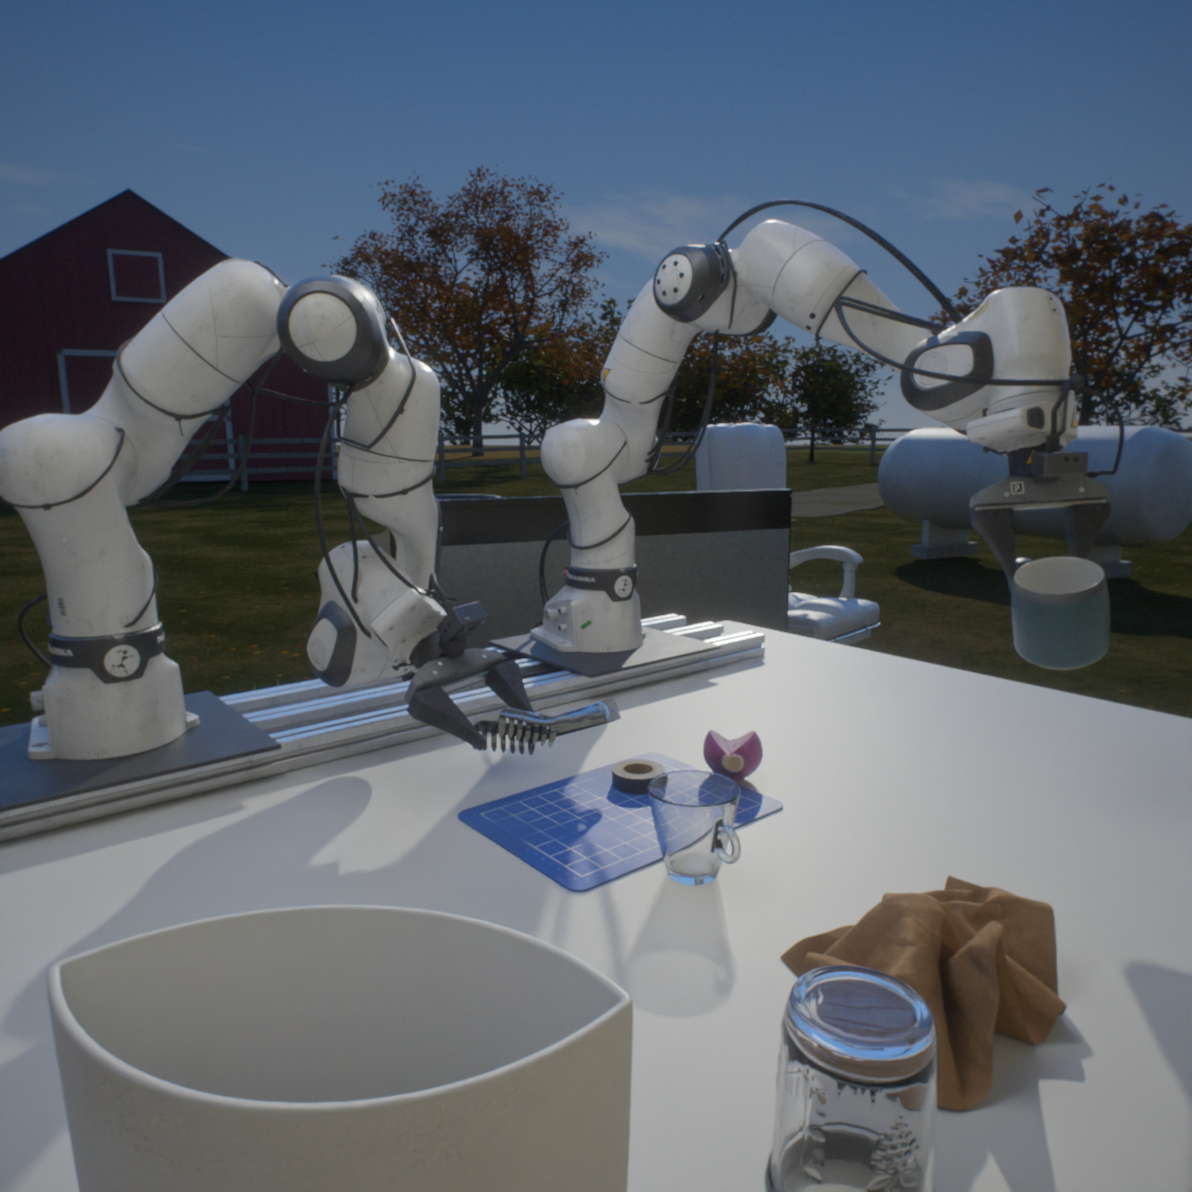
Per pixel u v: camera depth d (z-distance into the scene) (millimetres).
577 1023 357
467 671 1015
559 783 1035
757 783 1039
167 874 830
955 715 1285
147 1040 379
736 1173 491
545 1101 304
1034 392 947
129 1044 374
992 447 994
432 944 396
